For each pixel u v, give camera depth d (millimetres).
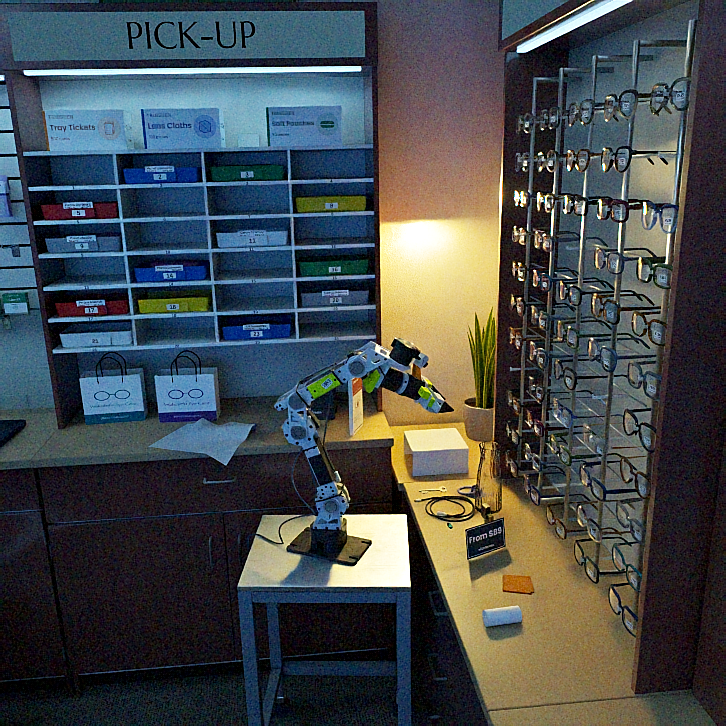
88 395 2405
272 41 2113
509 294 2137
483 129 2538
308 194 2507
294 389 1871
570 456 1693
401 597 1780
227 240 2303
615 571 1563
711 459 1237
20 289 2506
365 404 2573
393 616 2697
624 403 1733
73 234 2397
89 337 2336
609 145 1745
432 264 2654
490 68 2483
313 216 2289
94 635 2366
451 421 2836
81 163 2405
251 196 2490
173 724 2316
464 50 2458
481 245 2653
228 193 2479
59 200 2430
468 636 1542
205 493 2265
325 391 1799
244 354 2643
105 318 2312
